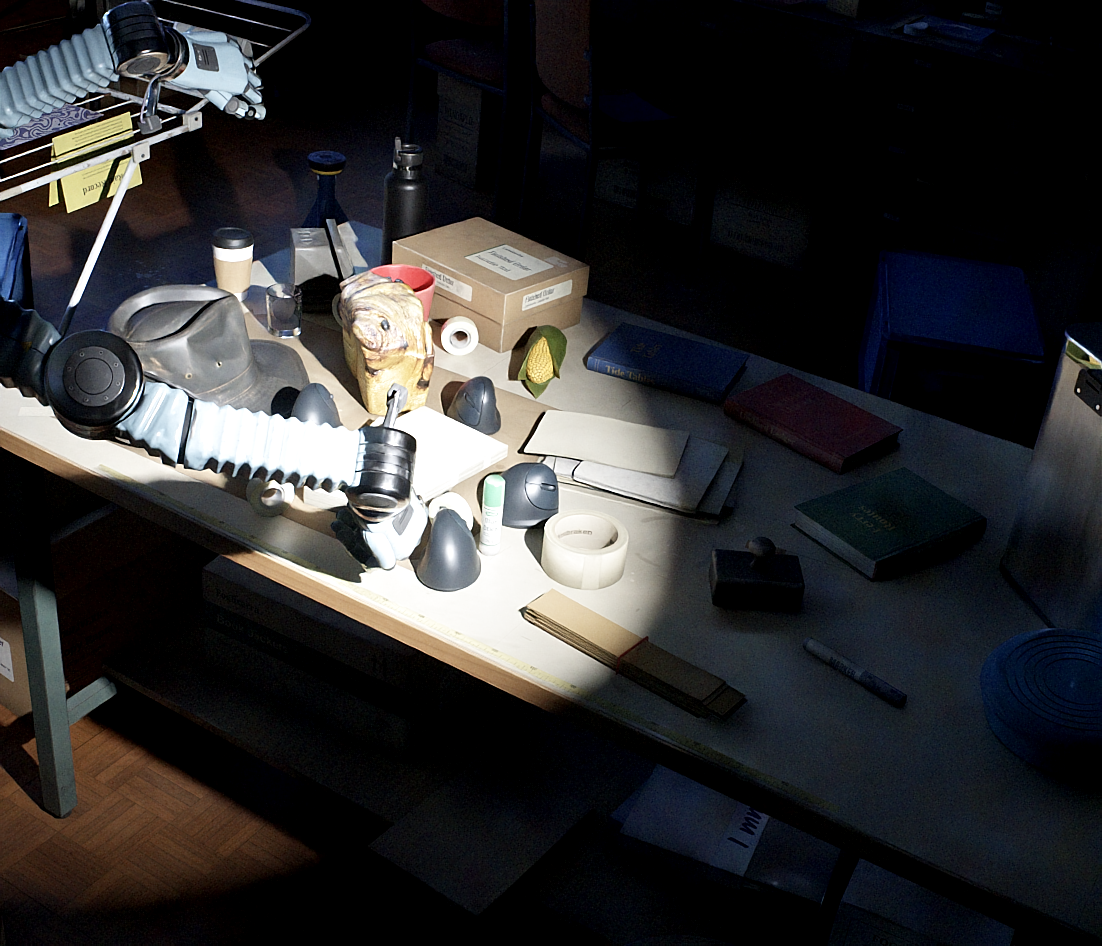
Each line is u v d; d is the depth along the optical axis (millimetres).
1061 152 4405
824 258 4652
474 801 2193
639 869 2124
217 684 2390
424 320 2058
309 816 2461
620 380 2233
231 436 1440
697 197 4865
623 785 2274
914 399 3620
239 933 2231
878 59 4276
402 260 2353
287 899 2300
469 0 4601
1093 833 1467
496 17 4562
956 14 4492
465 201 4967
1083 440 1688
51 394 1387
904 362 3578
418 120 5667
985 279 3928
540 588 1752
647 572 1800
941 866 1412
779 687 1630
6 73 1752
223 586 2312
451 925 2286
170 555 2652
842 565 1852
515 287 2243
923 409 3628
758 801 1496
